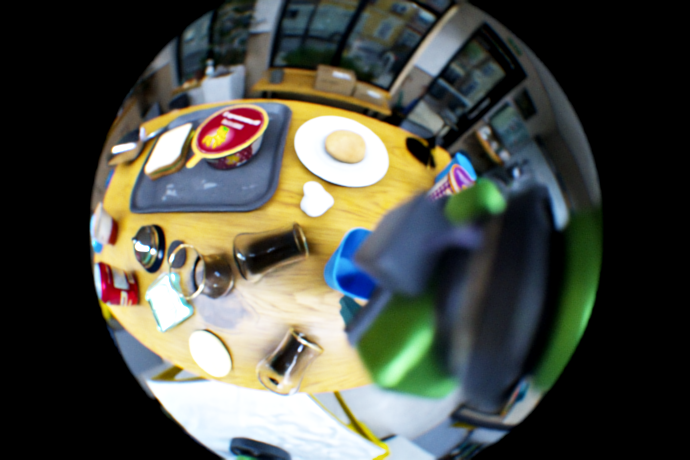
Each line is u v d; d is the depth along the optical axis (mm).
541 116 671
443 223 52
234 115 200
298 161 275
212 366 120
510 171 1543
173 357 93
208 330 147
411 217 50
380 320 57
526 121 993
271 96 1352
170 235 160
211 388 135
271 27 519
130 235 107
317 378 176
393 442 569
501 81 760
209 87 723
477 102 1328
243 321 173
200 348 123
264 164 248
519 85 545
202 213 193
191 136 194
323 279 229
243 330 169
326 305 219
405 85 1319
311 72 1241
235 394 154
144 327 76
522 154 1543
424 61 949
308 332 198
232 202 212
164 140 151
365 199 294
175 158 160
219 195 208
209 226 193
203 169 206
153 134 143
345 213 273
